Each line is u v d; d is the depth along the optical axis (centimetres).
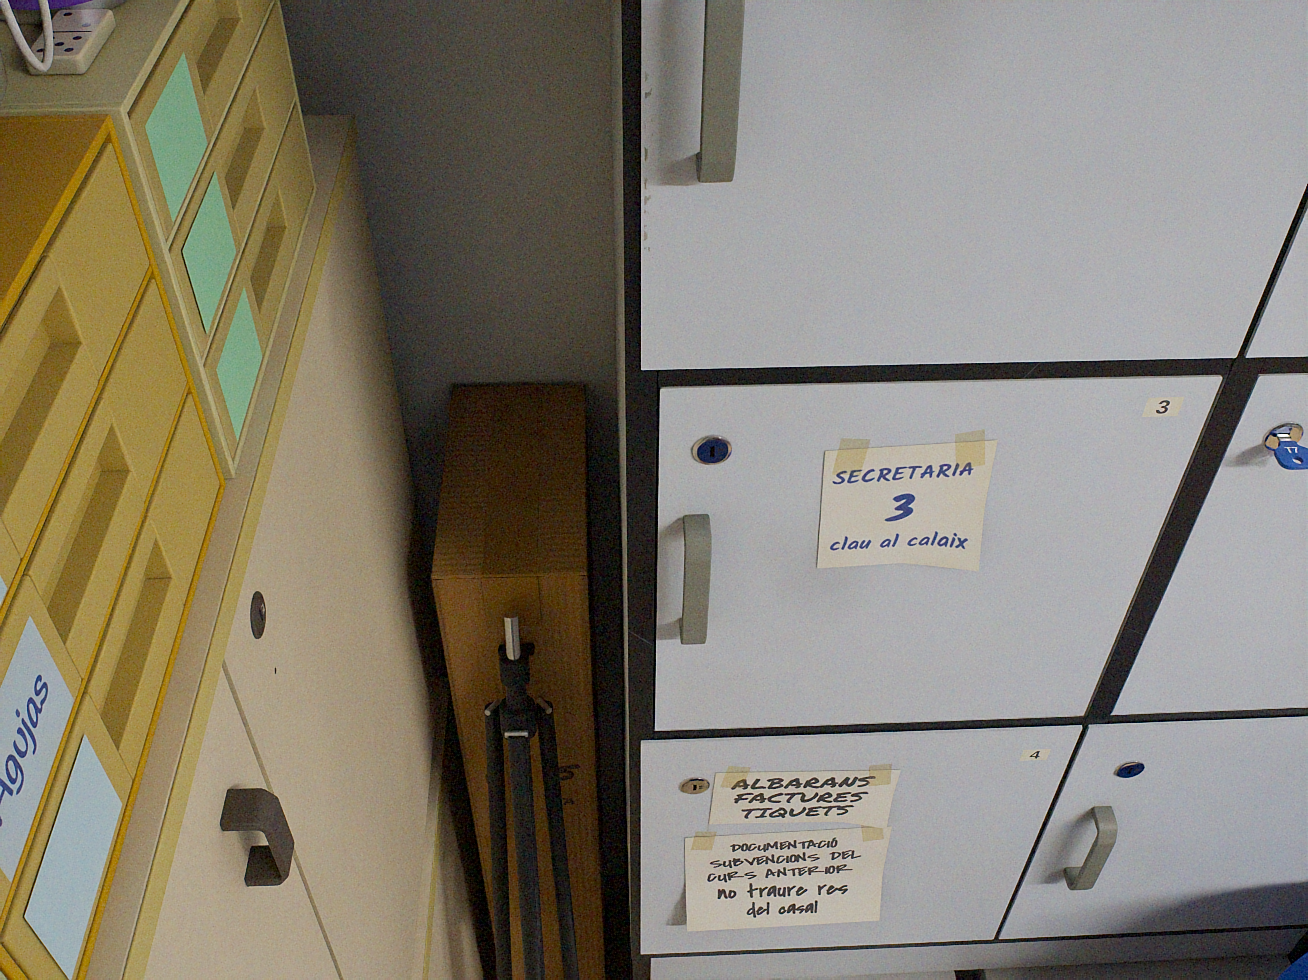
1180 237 65.7
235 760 58.7
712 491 77.8
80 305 45.1
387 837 97.5
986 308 68.4
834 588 84.7
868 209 63.7
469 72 100.9
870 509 79.5
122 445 48.9
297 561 71.6
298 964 69.1
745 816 103.1
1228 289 68.2
